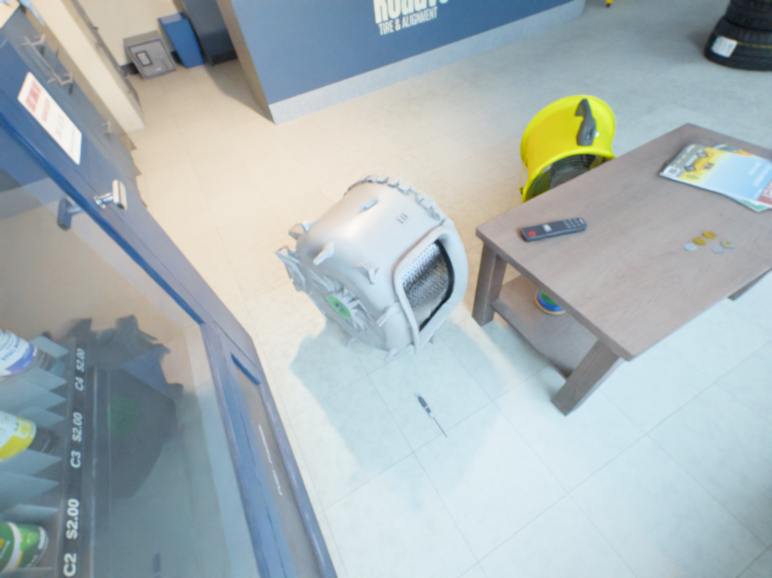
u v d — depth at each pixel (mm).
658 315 722
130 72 3658
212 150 2395
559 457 971
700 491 889
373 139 2235
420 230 919
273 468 788
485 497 932
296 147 2286
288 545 647
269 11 2086
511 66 2699
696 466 923
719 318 1179
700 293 744
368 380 1183
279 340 1331
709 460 928
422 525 909
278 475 798
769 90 2035
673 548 827
